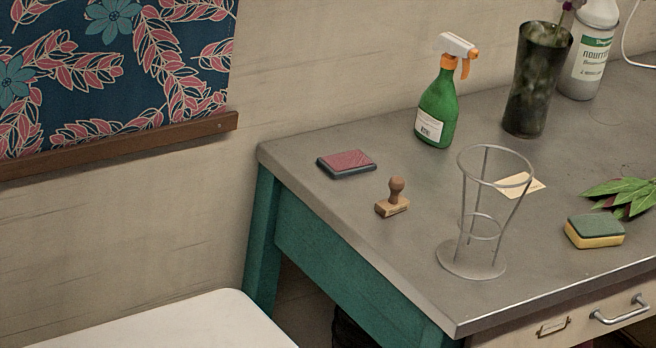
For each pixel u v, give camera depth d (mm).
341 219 2743
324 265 2878
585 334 2896
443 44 2898
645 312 2910
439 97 2944
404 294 2661
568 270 2765
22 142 2524
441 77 2930
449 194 2879
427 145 2999
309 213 2867
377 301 2781
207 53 2663
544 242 2820
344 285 2846
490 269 2706
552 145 3099
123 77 2574
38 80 2467
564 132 3150
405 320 2732
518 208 2891
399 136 3003
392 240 2724
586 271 2775
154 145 2695
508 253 2768
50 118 2531
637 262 2834
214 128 2764
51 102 2512
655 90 3378
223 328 2753
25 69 2438
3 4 2332
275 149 2874
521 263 2751
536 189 2952
